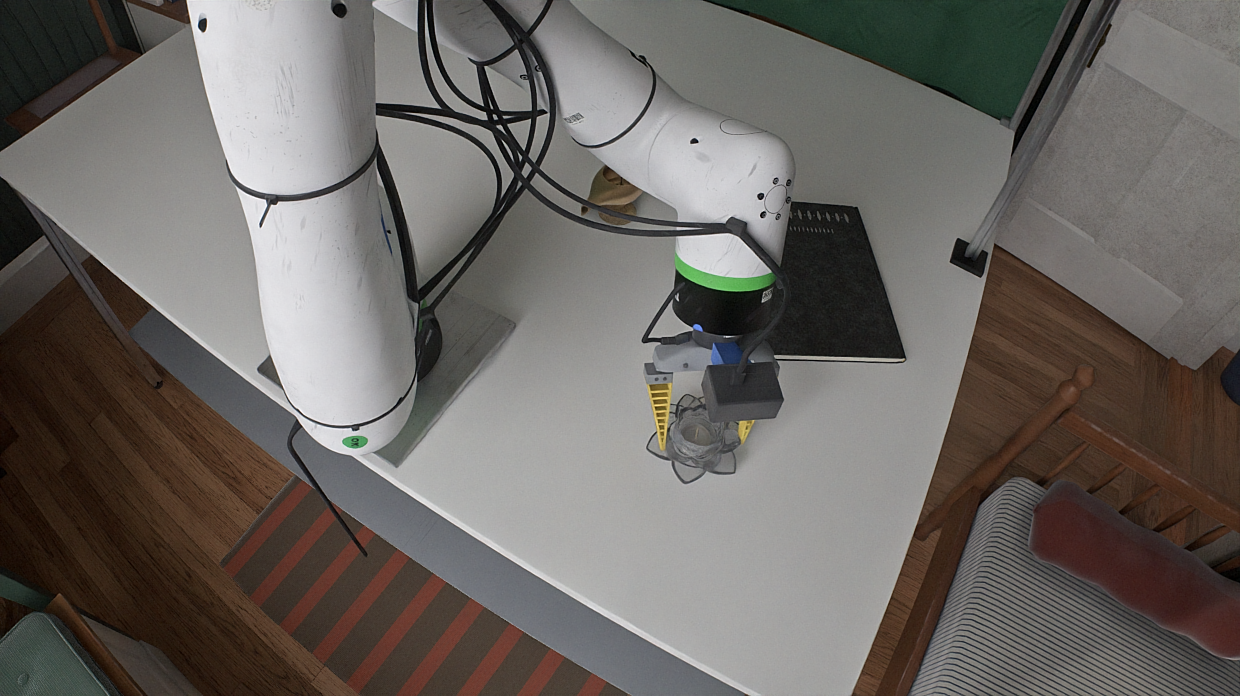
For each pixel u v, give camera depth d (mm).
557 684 1449
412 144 1138
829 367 920
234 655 1407
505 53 537
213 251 972
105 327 1918
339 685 1403
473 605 1541
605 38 592
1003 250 2398
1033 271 2348
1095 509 1138
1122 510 1243
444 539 1406
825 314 955
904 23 1326
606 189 976
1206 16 1442
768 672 682
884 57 1411
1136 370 2107
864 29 1386
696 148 600
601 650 1296
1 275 1790
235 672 1384
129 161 1095
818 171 1167
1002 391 2011
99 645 992
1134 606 1089
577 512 777
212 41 297
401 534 1404
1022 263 2367
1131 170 1860
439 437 820
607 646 1301
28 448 1640
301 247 419
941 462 1850
